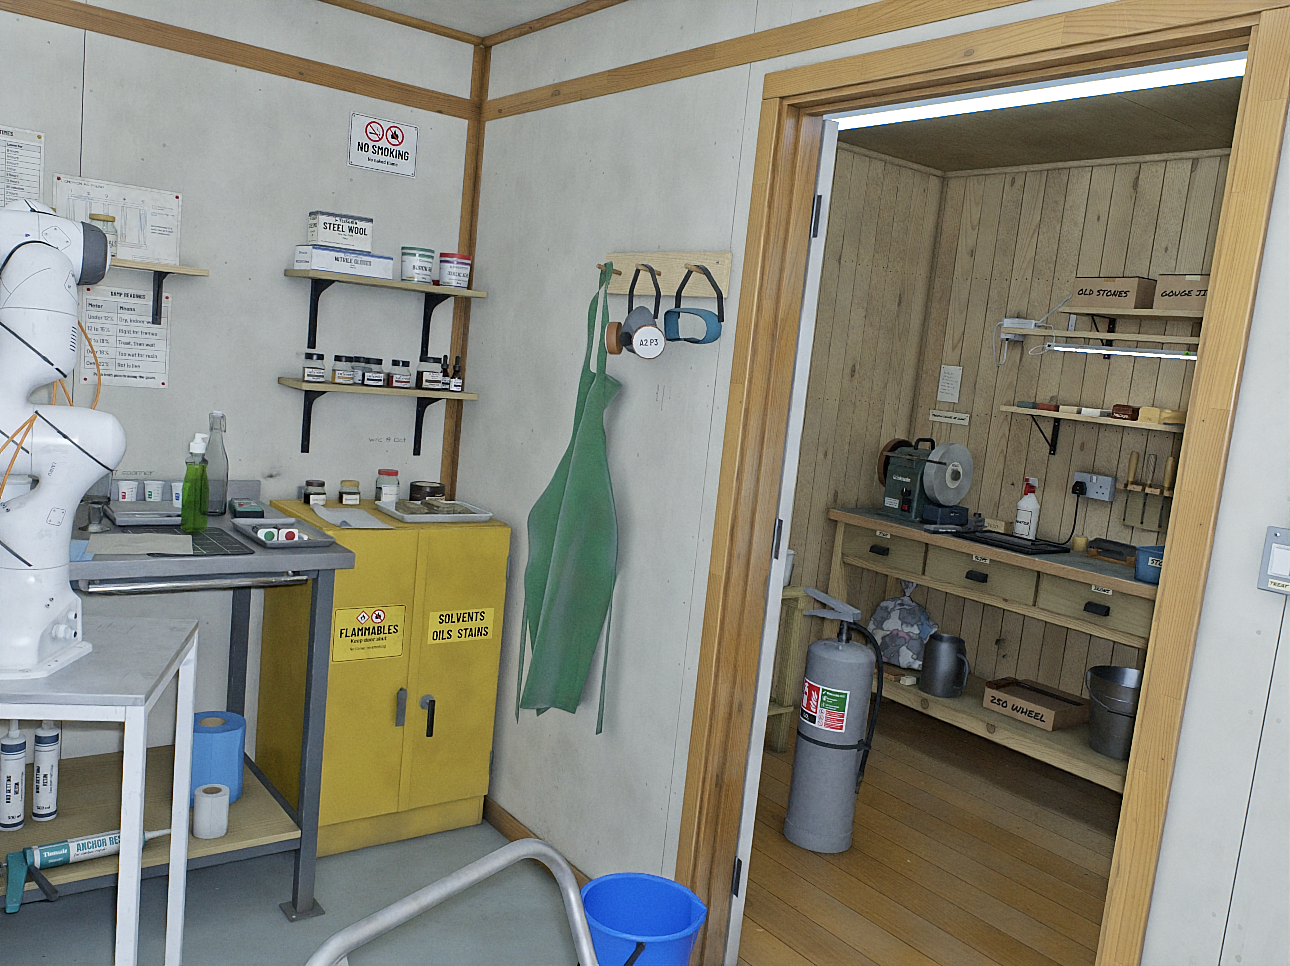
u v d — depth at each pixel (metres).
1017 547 3.858
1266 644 1.469
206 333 2.889
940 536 3.990
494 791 3.170
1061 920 2.945
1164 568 1.578
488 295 3.211
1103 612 3.477
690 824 2.424
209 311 2.885
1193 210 3.721
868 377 4.483
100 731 2.894
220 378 2.930
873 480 4.608
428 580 2.905
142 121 2.714
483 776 3.116
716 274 2.357
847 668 3.136
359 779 2.879
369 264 2.958
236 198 2.879
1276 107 1.447
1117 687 3.524
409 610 2.886
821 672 3.168
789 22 2.206
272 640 3.035
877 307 4.445
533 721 2.997
